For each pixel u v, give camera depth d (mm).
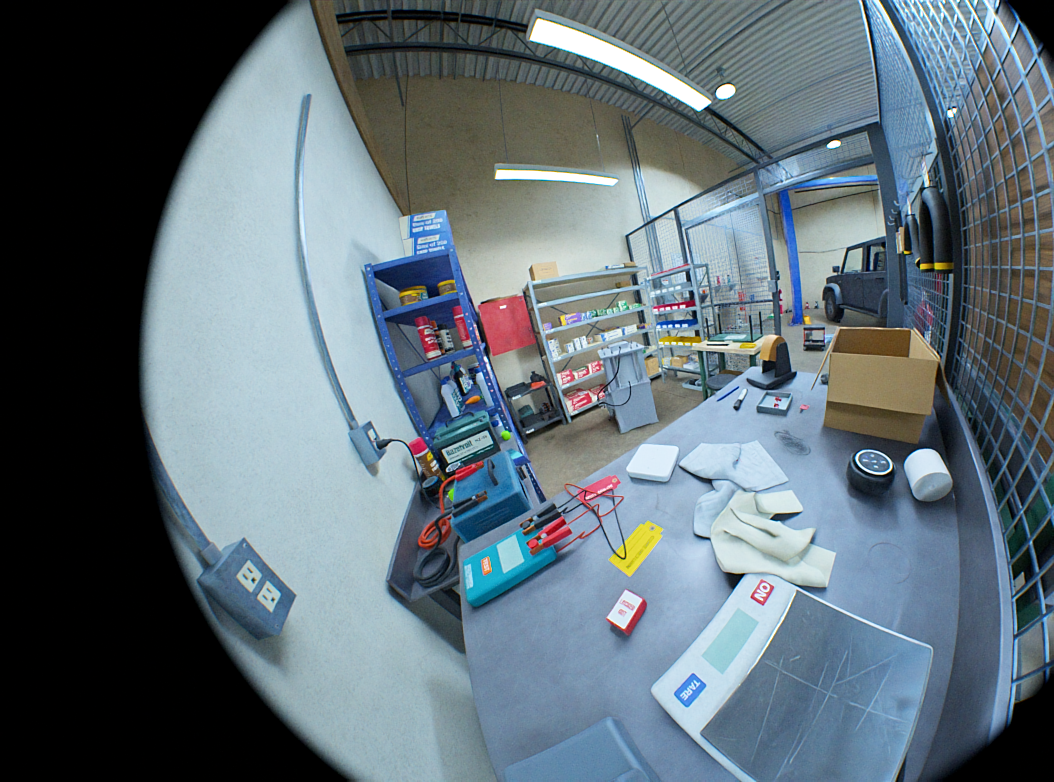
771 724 72
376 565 283
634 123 3324
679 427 672
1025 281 153
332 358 395
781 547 249
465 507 437
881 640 97
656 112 3346
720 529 299
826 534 264
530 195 2540
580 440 2365
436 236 885
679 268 2564
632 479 498
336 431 345
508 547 319
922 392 298
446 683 211
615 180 2066
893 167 920
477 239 2247
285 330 224
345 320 489
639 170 3549
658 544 331
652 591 256
